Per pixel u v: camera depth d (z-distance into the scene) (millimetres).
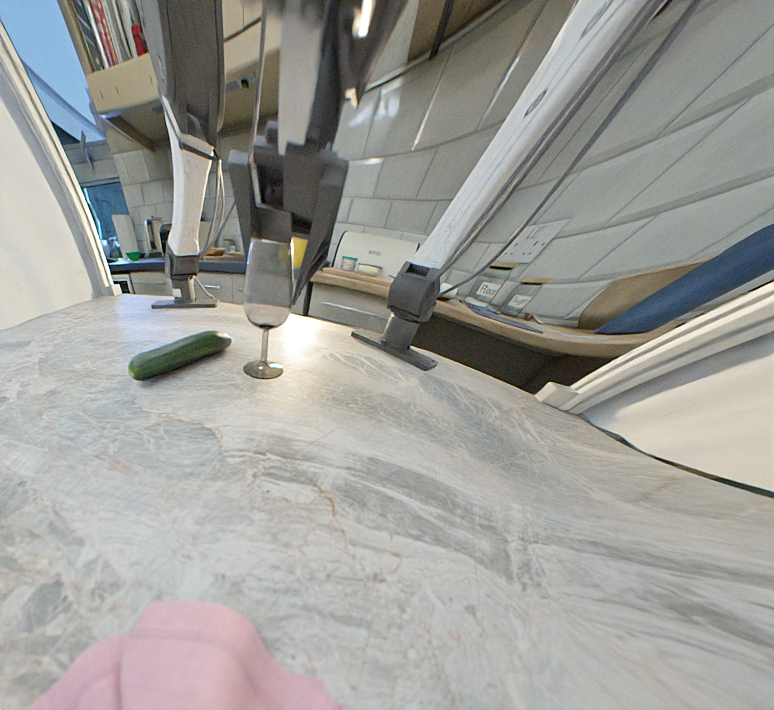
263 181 168
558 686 100
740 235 641
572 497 195
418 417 266
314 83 118
